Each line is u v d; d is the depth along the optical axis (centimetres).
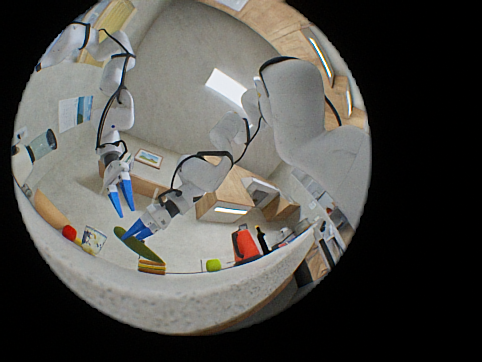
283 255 7.0
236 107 137.3
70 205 36.7
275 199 120.5
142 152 124.9
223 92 120.5
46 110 22.5
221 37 83.0
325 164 5.4
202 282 6.3
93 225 39.4
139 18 41.7
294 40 31.6
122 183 22.6
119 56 22.0
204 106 136.0
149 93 121.6
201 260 51.3
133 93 118.5
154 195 79.8
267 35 51.4
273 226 110.8
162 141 158.4
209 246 64.7
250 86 120.6
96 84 64.1
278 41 49.4
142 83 113.2
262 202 129.7
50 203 15.9
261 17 29.8
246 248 39.0
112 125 24.8
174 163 141.8
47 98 19.4
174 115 140.1
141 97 123.0
